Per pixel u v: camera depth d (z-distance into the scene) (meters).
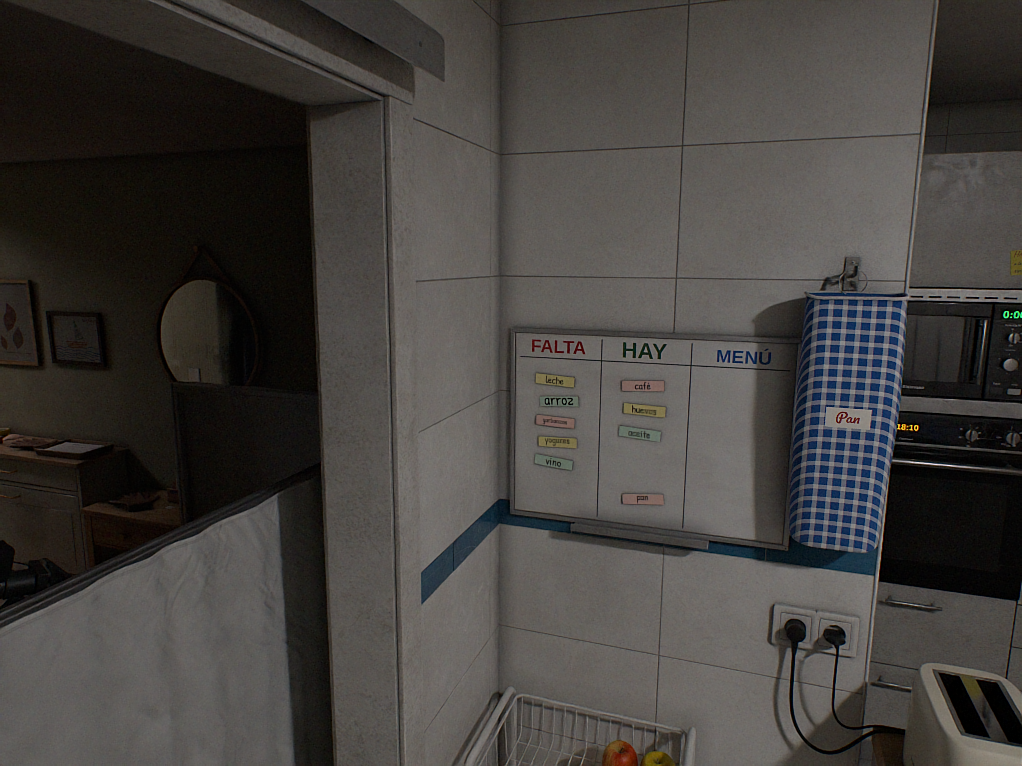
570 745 1.598
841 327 1.163
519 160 1.417
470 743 1.476
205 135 2.374
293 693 1.304
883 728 1.345
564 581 1.536
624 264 1.380
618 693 1.535
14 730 0.801
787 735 1.421
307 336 2.696
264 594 1.199
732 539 1.383
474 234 1.322
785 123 1.242
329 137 1.006
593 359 1.423
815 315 1.178
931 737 1.092
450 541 1.303
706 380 1.354
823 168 1.234
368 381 1.050
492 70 1.359
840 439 1.193
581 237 1.400
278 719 1.265
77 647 0.868
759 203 1.278
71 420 3.211
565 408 1.461
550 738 1.613
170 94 1.777
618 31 1.313
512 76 1.394
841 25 1.189
